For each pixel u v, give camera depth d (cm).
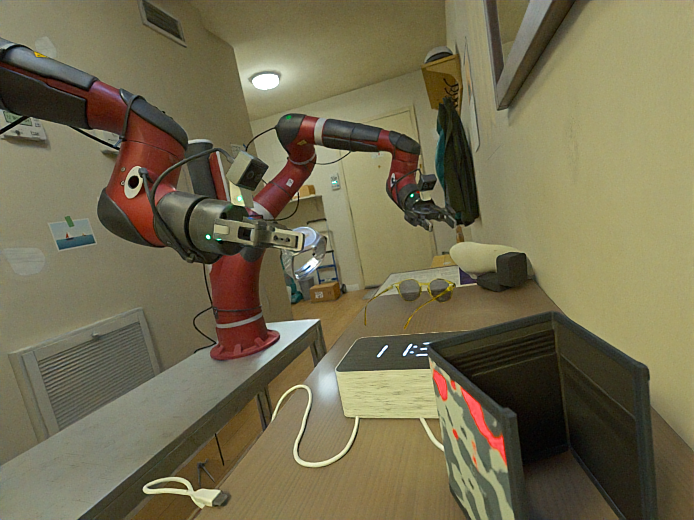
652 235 27.1
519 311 54.5
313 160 129.4
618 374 17.6
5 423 104.5
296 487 26.9
